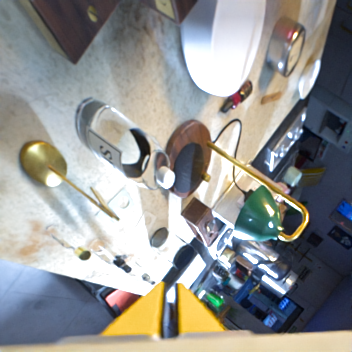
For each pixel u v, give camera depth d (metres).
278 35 0.418
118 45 0.247
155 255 0.590
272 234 0.421
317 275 5.536
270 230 0.412
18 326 1.422
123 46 0.252
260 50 0.426
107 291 1.223
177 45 0.298
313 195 3.676
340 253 4.665
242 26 0.294
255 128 0.590
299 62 0.560
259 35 0.328
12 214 0.268
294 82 0.602
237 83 0.354
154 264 0.616
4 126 0.216
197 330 0.055
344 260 4.801
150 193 0.431
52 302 1.523
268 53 0.443
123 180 0.363
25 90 0.212
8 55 0.191
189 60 0.302
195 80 0.331
